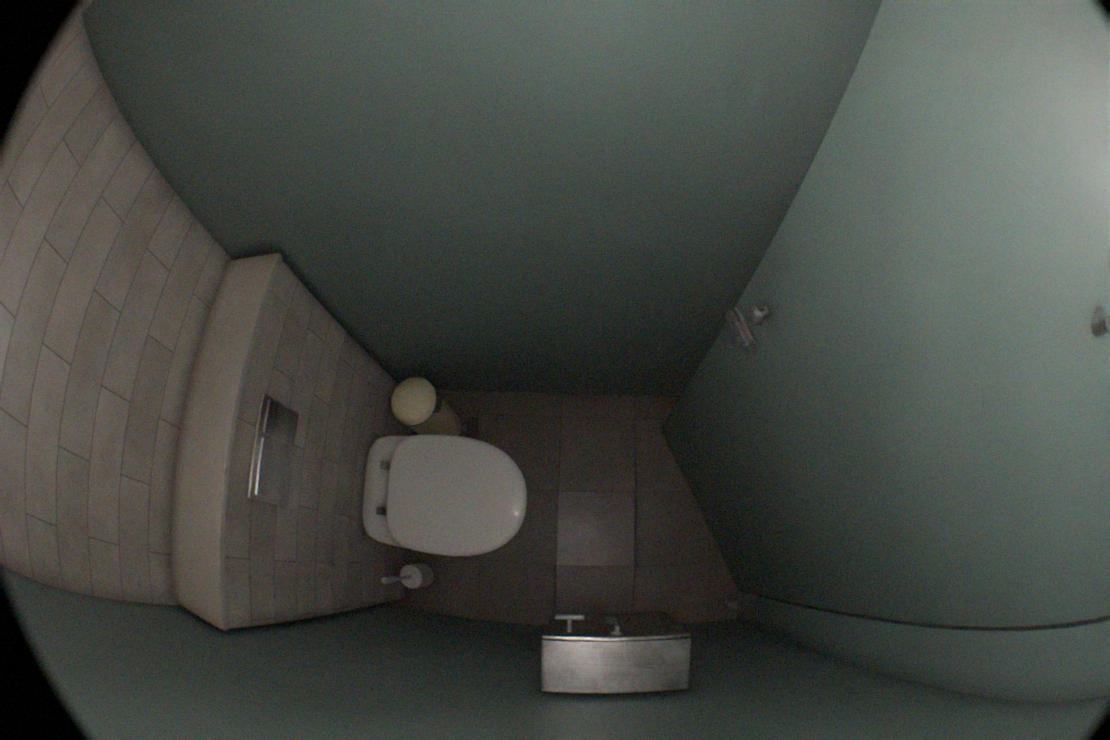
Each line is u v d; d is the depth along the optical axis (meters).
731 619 1.396
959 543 0.392
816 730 0.395
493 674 0.779
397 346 1.348
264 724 0.279
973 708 0.237
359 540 1.242
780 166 0.638
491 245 0.878
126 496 0.446
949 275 0.336
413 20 0.399
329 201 0.714
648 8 0.402
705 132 0.593
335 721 0.380
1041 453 0.248
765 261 0.672
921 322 0.401
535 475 1.760
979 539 0.352
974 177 0.254
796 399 0.732
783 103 0.517
